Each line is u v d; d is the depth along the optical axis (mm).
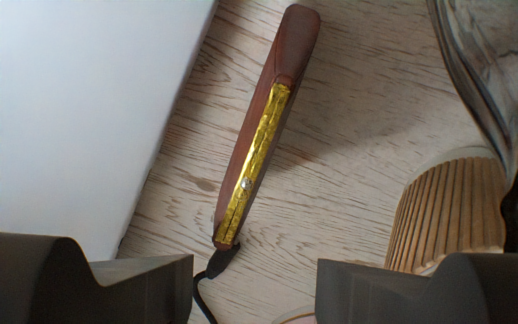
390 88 381
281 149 407
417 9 359
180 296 127
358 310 106
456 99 378
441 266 74
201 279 459
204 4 348
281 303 459
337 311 119
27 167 408
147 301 104
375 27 367
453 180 353
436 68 372
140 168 397
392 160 400
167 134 413
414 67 374
